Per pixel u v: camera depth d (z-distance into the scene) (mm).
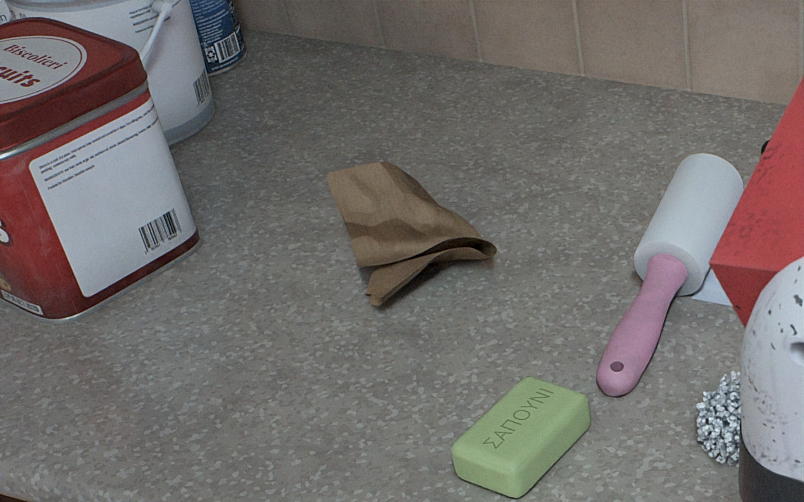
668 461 863
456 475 861
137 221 1013
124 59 967
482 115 1215
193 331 987
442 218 1039
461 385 928
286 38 1350
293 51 1328
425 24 1289
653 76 1237
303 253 1059
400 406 914
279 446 888
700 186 991
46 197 947
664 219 971
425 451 879
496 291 1010
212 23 1268
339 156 1170
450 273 1030
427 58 1305
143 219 1016
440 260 1026
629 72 1244
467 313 991
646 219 1076
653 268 961
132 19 1113
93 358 968
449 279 1024
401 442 887
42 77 951
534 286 1013
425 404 915
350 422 904
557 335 967
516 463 824
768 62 1187
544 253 1046
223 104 1250
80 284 994
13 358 971
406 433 893
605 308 989
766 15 1159
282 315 998
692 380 923
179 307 1011
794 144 300
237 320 995
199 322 995
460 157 1161
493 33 1269
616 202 1097
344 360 955
